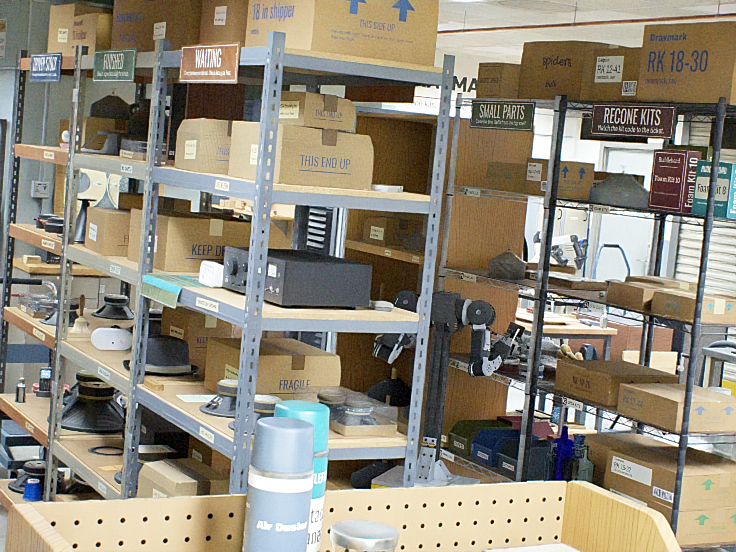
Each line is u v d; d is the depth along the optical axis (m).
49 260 8.551
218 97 4.853
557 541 1.794
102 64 5.131
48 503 1.465
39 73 5.884
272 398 4.143
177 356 4.939
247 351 3.902
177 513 1.536
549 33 10.258
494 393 6.379
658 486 4.886
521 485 1.755
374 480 5.560
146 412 5.580
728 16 7.043
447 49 12.671
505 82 5.902
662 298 4.872
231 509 1.566
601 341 8.909
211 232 4.853
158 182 4.582
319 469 1.514
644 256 12.791
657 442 5.547
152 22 5.018
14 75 8.623
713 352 7.474
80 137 5.460
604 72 5.366
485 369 5.467
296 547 1.414
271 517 1.402
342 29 3.945
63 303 5.472
